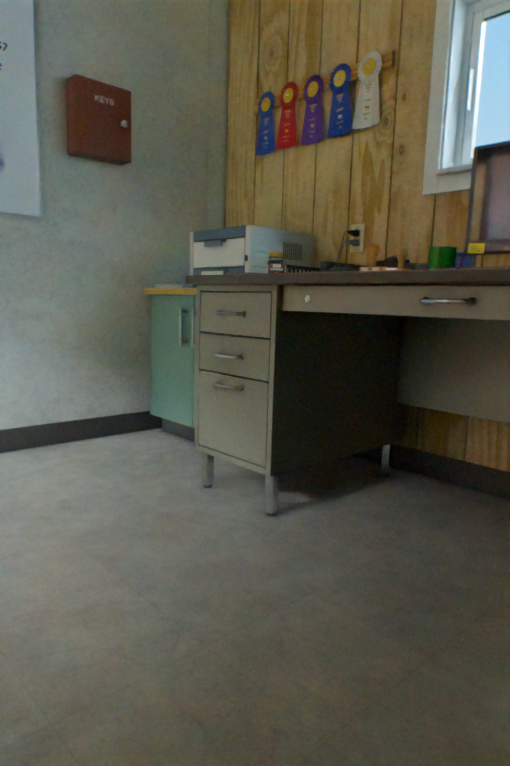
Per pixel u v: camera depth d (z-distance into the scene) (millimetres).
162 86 2595
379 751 823
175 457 2321
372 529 1638
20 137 2185
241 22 2730
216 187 2883
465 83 2010
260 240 2193
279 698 927
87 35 2325
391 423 2082
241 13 2725
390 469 2146
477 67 1980
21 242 2255
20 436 2355
